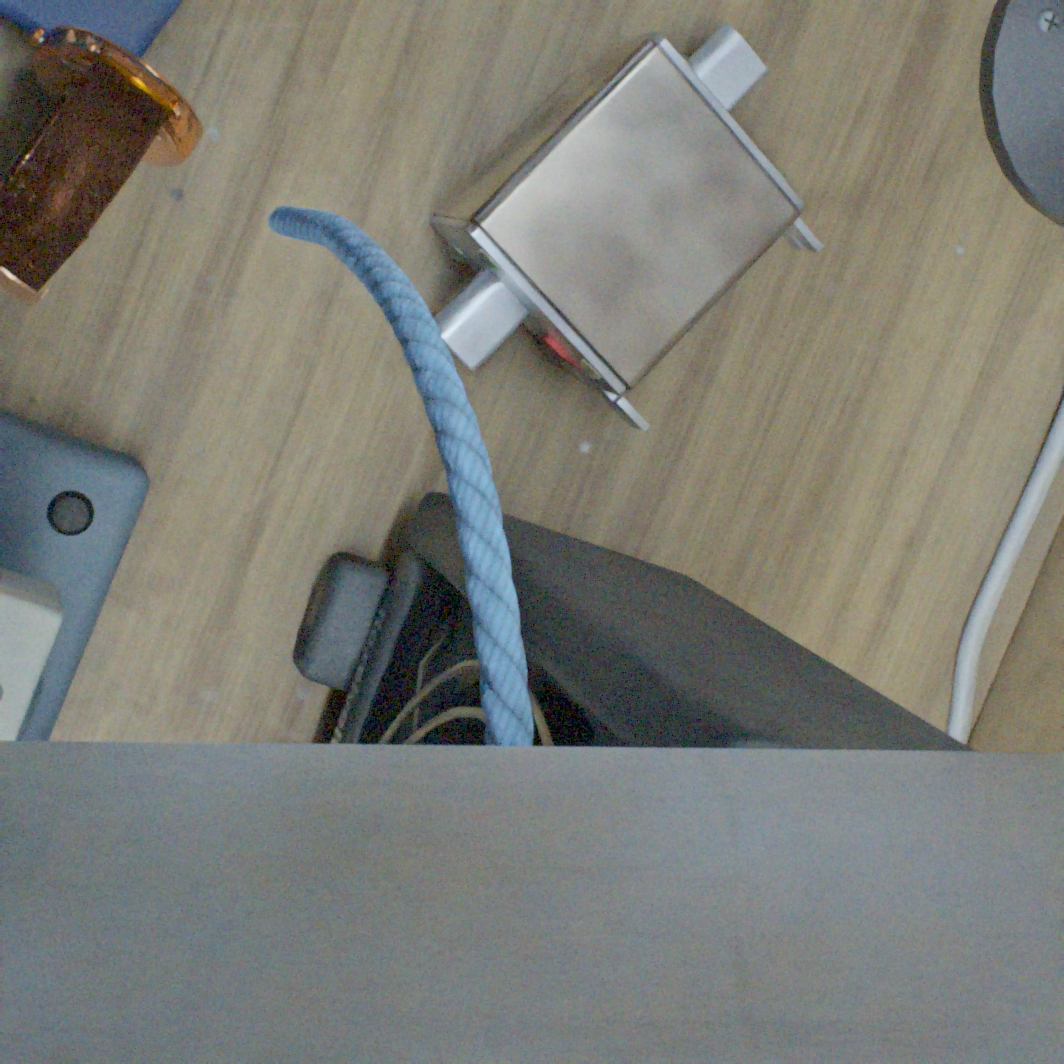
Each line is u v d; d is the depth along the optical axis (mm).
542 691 305
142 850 115
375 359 361
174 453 353
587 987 102
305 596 365
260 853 115
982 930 108
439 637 346
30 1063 94
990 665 414
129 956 103
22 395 343
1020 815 122
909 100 385
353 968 103
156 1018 98
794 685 264
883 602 404
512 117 361
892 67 383
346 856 114
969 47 387
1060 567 406
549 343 353
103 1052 95
